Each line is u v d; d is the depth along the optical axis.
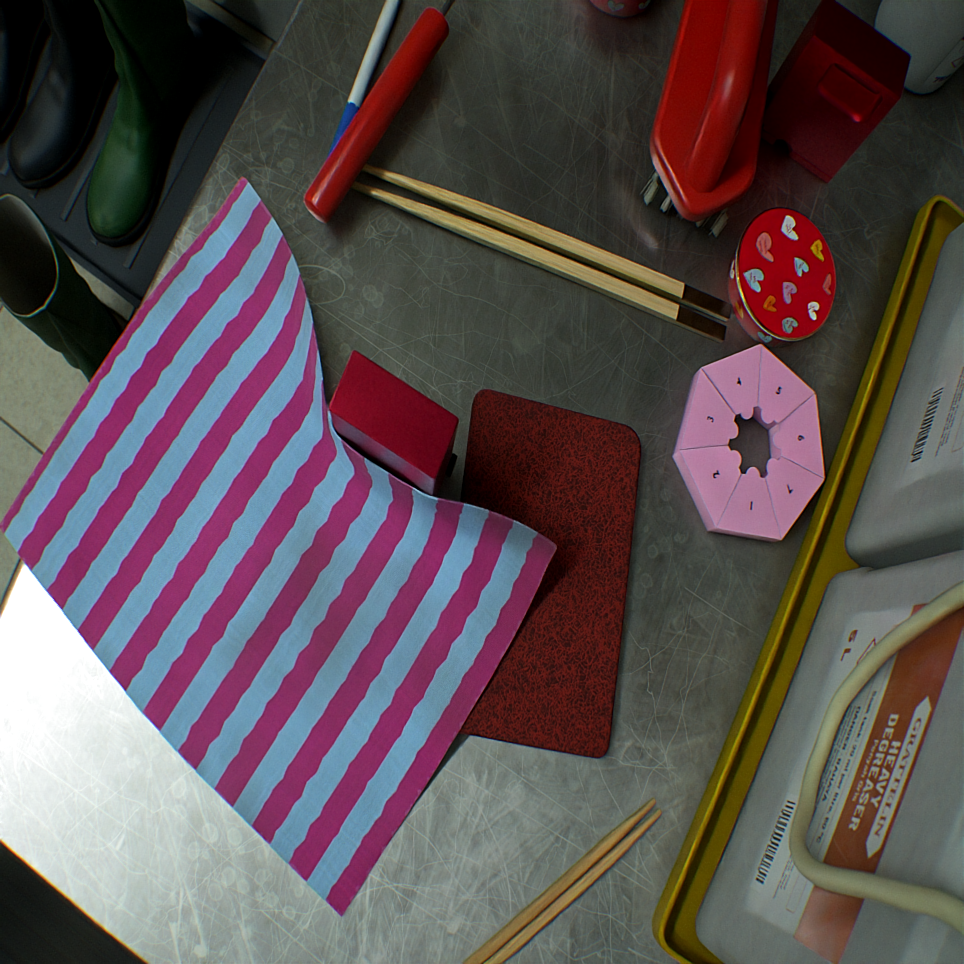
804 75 0.517
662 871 0.538
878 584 0.483
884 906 0.345
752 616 0.557
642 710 0.547
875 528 0.515
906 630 0.410
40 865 0.513
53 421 1.408
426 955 0.524
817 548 0.562
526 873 0.533
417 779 0.531
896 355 0.578
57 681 0.525
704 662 0.553
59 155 1.408
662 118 0.543
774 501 0.548
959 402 0.470
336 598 0.540
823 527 0.563
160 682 0.528
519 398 0.550
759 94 0.549
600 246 0.574
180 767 0.525
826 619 0.528
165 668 0.529
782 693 0.551
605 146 0.581
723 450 0.549
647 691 0.548
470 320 0.563
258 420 0.547
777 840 0.470
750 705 0.530
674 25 0.593
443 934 0.526
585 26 0.589
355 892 0.524
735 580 0.559
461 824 0.533
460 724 0.526
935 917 0.306
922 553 0.485
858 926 0.360
